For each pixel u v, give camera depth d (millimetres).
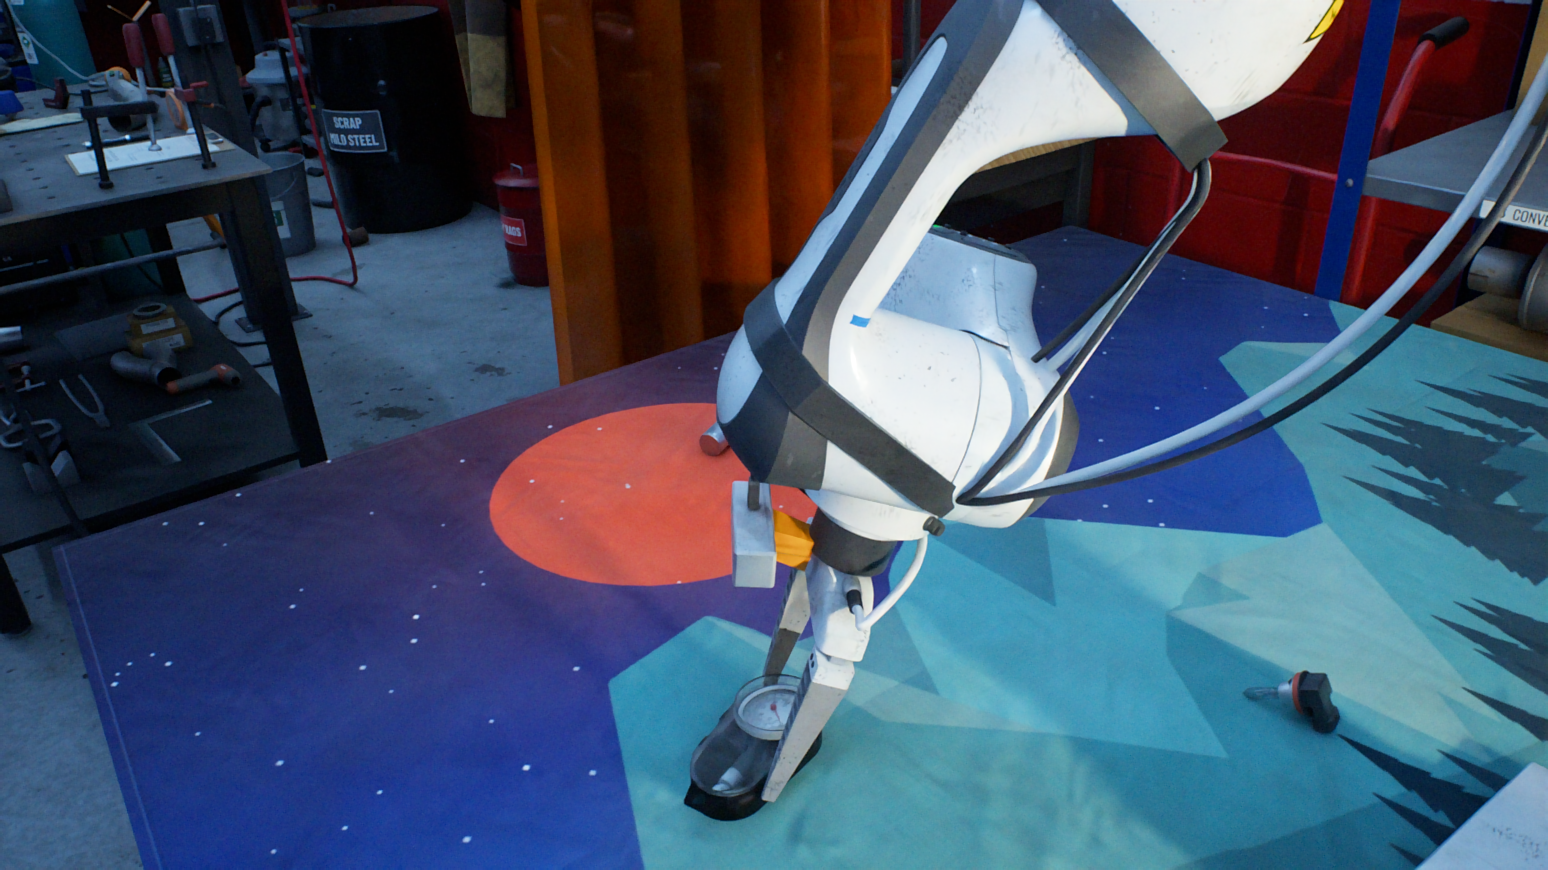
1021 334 583
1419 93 1855
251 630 959
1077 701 835
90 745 2146
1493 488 1062
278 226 4594
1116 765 778
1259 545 999
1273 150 2086
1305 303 1471
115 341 3332
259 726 853
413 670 902
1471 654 860
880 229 493
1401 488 1070
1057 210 2535
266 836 757
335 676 900
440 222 4941
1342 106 1960
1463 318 1752
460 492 1146
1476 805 732
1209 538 1012
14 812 2004
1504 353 1314
